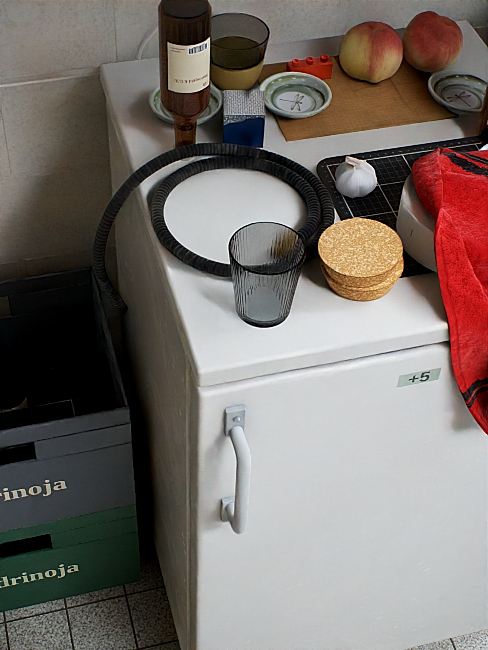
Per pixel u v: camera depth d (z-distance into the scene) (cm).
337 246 115.6
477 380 122.6
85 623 181.7
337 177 126.9
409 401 122.8
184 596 156.8
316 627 159.6
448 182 119.7
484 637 182.6
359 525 140.7
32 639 179.4
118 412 151.0
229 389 112.5
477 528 150.3
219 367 110.0
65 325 177.9
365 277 112.4
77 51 146.4
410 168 132.7
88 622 181.9
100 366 176.6
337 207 127.2
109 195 166.3
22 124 152.6
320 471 128.5
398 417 124.6
